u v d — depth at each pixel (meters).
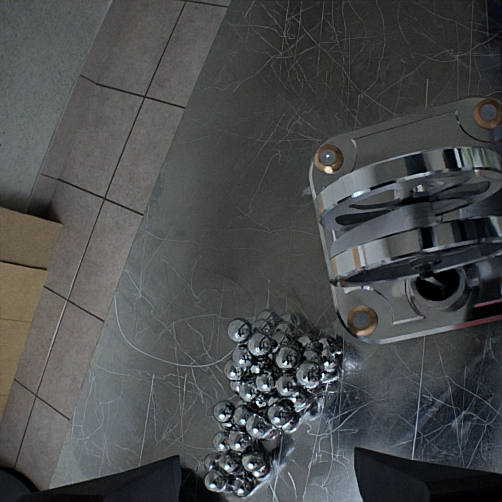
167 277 0.342
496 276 0.231
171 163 0.351
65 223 1.545
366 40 0.310
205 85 0.348
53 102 1.463
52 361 1.507
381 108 0.302
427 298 0.215
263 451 0.305
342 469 0.286
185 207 0.343
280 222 0.317
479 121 0.244
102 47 1.529
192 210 0.341
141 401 0.339
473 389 0.266
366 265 0.158
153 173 1.445
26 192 1.496
